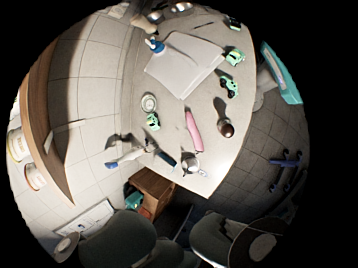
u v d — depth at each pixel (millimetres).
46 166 85
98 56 190
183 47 173
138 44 267
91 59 177
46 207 147
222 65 164
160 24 147
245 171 860
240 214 990
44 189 159
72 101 219
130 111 491
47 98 115
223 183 1125
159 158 429
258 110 543
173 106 342
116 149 537
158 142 455
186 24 107
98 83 276
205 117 287
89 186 424
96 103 320
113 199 657
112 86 342
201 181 384
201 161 355
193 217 1783
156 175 817
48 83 87
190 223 1947
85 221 399
